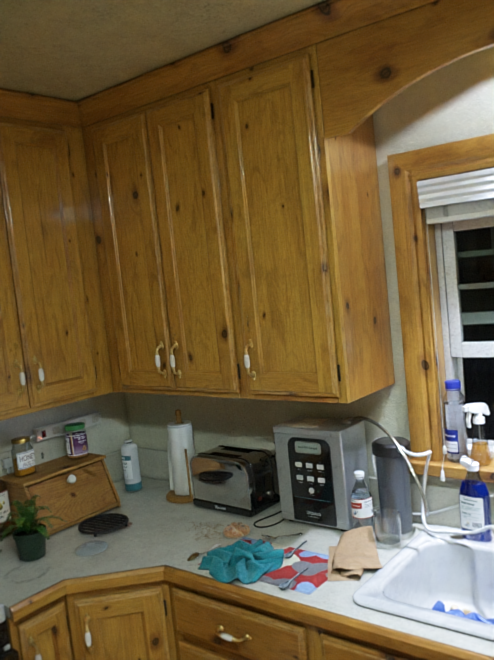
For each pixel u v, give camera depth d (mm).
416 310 1980
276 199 1880
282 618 1694
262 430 2444
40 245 2225
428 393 1996
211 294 2085
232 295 2046
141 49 1872
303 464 2108
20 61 1865
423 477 1978
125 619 1940
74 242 2326
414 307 1982
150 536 2181
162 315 2226
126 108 2221
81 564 2009
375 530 2044
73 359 2321
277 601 1671
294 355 1913
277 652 1694
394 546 1914
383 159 2000
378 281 2001
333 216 1798
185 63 1981
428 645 1412
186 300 2157
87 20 1632
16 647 1798
